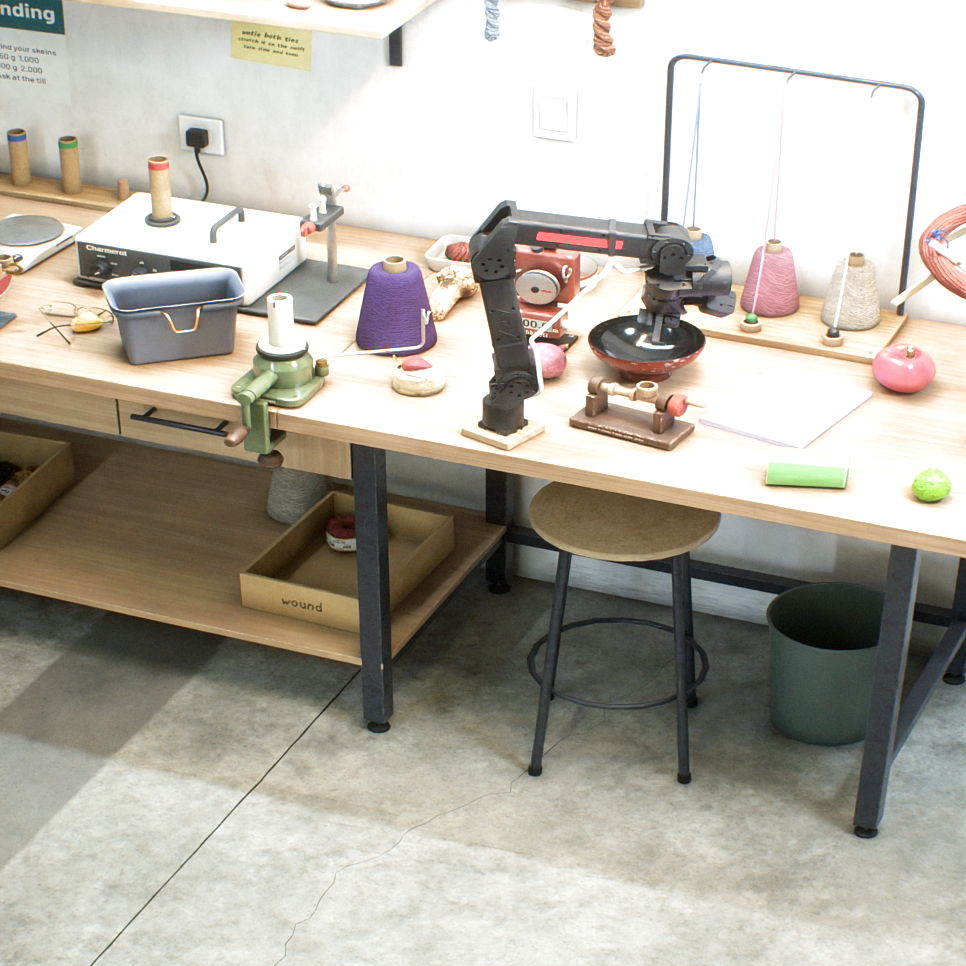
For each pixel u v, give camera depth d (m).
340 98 4.765
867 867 4.506
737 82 4.452
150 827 4.608
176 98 4.897
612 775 4.741
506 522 5.137
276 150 4.888
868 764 4.466
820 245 4.591
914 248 4.525
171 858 4.533
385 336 4.455
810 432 4.236
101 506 5.204
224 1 4.479
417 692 4.966
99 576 4.985
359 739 4.837
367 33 4.360
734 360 4.467
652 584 5.201
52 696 4.951
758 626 5.154
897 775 4.734
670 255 4.013
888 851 4.544
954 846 4.553
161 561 5.030
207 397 4.358
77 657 5.064
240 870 4.505
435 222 4.859
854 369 4.439
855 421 4.286
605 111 4.582
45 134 5.062
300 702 4.938
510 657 5.066
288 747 4.815
